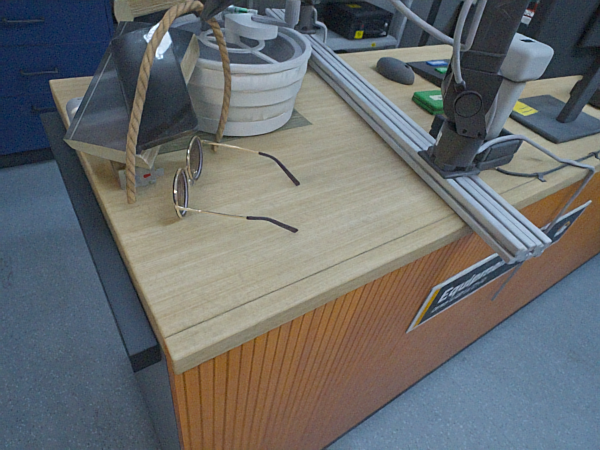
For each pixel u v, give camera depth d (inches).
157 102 17.65
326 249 18.48
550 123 32.67
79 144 18.42
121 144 17.58
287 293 16.23
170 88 17.81
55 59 65.72
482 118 19.89
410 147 24.80
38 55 64.06
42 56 64.44
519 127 32.32
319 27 102.11
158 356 15.99
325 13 101.75
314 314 18.16
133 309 16.43
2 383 45.90
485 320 49.27
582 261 69.17
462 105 19.72
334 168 23.75
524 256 19.48
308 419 30.42
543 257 43.53
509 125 32.33
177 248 17.20
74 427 43.59
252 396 20.43
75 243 62.98
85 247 62.67
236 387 18.49
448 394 52.87
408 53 42.96
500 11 17.31
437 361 48.65
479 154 24.88
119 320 15.96
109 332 52.52
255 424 23.74
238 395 19.27
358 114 29.80
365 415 44.21
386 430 48.19
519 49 21.95
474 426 50.13
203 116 23.55
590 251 66.14
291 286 16.53
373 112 27.90
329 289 16.79
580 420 52.81
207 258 17.02
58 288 56.41
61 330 51.77
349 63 37.90
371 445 46.64
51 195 70.36
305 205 20.70
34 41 62.59
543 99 36.79
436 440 48.15
